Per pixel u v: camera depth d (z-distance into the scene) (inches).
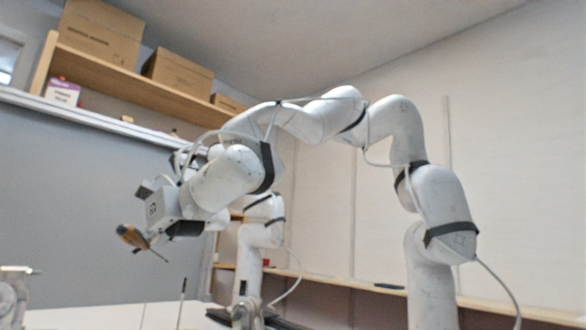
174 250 54.63
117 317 40.34
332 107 24.35
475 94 66.89
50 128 44.77
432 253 23.43
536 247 53.41
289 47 83.40
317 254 88.88
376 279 73.68
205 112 84.15
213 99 86.14
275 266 96.27
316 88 103.29
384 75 86.24
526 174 56.87
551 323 49.87
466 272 60.24
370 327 72.00
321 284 85.32
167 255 53.68
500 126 61.86
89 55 62.94
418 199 24.20
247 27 77.06
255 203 43.82
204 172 18.68
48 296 42.08
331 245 85.93
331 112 24.12
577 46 55.85
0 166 40.57
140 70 85.85
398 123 26.94
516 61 62.54
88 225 46.31
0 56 99.44
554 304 50.12
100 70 66.93
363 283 67.15
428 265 25.82
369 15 70.15
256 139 20.29
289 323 39.07
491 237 58.56
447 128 68.99
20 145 42.23
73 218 45.17
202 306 51.20
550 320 42.32
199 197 18.88
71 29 63.81
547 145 55.61
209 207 19.23
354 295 77.01
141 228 51.36
